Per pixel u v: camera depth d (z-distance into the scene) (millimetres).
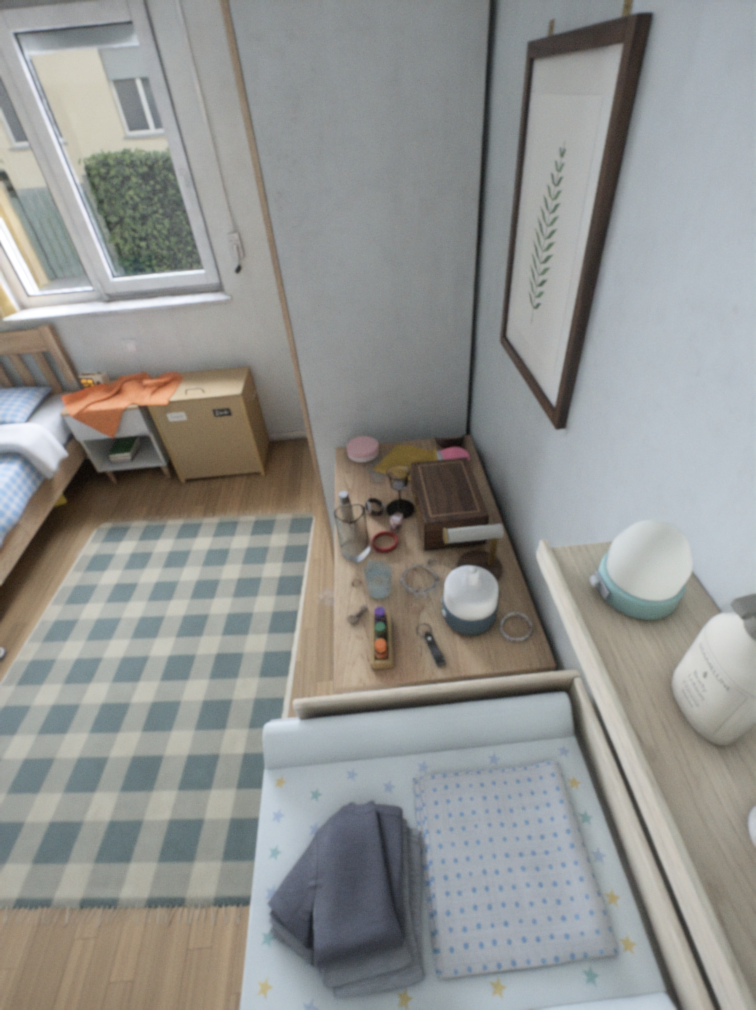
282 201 1237
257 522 2675
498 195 1163
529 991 613
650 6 535
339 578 1233
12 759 1770
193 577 2396
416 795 790
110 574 2443
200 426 2733
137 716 1871
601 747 784
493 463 1478
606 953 626
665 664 480
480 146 1192
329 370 1559
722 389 490
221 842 1537
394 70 1083
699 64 472
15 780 1713
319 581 2337
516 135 1000
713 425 508
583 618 526
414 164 1206
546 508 1047
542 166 856
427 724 846
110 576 2433
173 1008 1258
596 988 611
